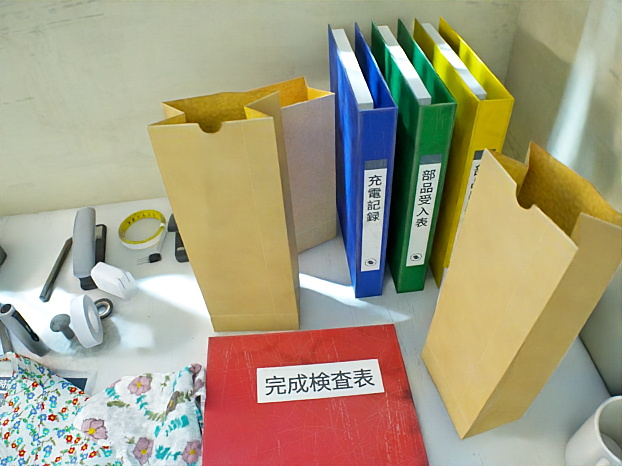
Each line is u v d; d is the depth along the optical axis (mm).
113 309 671
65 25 612
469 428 484
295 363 559
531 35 640
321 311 651
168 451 490
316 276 698
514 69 707
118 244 770
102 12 607
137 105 716
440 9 653
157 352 616
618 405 445
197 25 638
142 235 782
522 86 690
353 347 577
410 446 486
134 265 733
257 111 425
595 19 492
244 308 600
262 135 426
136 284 704
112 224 807
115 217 820
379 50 598
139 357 611
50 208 842
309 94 595
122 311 668
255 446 484
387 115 454
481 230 392
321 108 580
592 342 573
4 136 723
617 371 521
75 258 686
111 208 839
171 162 445
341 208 720
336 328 597
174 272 718
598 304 555
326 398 527
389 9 648
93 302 643
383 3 641
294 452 481
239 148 434
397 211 605
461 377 482
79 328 579
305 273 703
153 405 551
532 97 665
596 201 323
